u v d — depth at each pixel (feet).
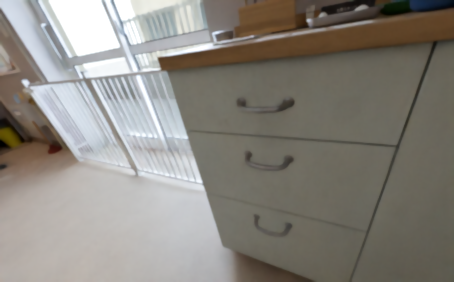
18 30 4.539
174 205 3.660
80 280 2.698
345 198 1.305
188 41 3.621
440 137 0.897
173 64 1.252
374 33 0.765
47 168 5.870
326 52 0.868
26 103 6.248
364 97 0.940
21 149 7.711
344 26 0.855
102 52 4.577
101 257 2.956
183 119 1.557
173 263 2.693
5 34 4.748
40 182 5.212
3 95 7.036
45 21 4.836
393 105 0.908
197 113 1.458
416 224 1.186
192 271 2.559
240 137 1.406
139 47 4.181
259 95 1.167
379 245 1.400
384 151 1.036
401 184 1.093
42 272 2.898
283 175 1.428
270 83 1.099
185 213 3.445
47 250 3.232
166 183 4.284
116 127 4.039
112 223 3.519
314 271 1.936
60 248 3.225
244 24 1.922
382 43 0.771
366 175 1.152
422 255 1.290
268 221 1.811
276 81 1.078
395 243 1.330
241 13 1.880
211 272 2.509
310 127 1.139
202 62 1.155
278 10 1.752
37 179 5.381
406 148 0.983
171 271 2.603
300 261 1.945
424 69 0.817
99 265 2.847
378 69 0.859
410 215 1.171
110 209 3.849
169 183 4.267
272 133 1.272
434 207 1.084
